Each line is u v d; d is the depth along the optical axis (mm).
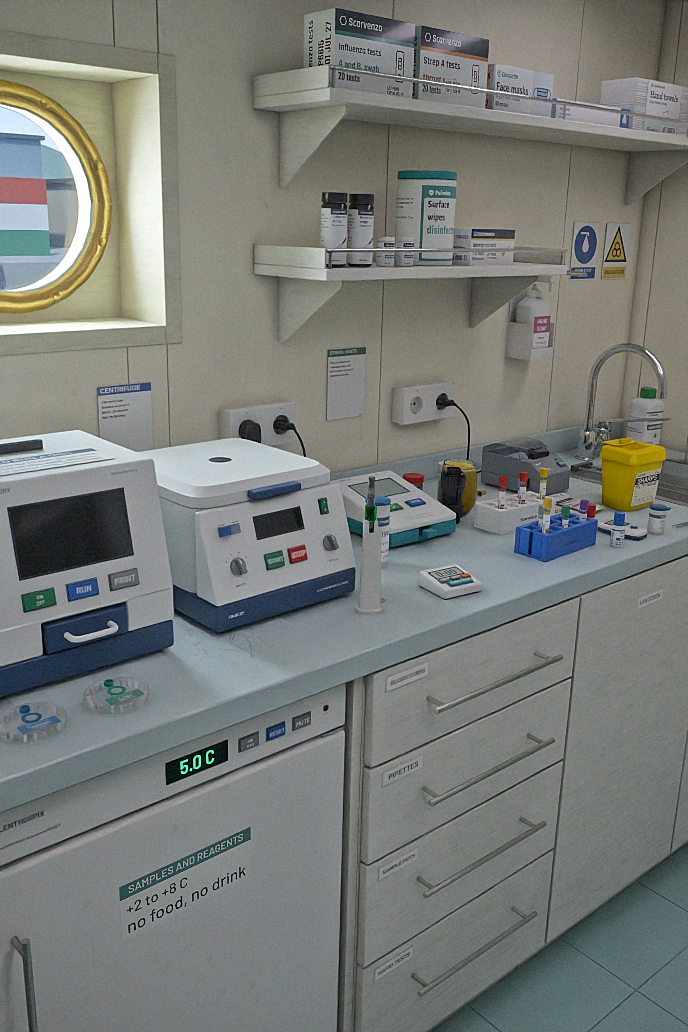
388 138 1951
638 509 2061
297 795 1366
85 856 1148
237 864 1319
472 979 1758
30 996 1093
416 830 1536
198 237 1719
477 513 1902
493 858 1707
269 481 1440
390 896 1532
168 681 1247
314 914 1453
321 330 1954
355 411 2064
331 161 1870
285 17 1728
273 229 1819
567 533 1750
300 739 1348
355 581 1609
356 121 1886
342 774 1419
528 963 2003
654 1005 1903
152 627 1298
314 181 1855
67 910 1150
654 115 2198
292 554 1446
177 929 1275
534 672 1651
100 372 1656
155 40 1580
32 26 1449
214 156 1701
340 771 1414
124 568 1256
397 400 2122
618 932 2098
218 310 1782
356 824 1463
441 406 2207
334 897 1475
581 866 1930
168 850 1232
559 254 2082
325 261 1650
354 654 1340
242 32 1679
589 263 2477
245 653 1333
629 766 1963
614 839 1997
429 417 2170
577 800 1855
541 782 1752
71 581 1209
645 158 2449
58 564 1197
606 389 2667
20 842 1089
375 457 2141
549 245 2360
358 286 1990
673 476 2506
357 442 2094
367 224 1724
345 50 1602
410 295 2093
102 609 1242
